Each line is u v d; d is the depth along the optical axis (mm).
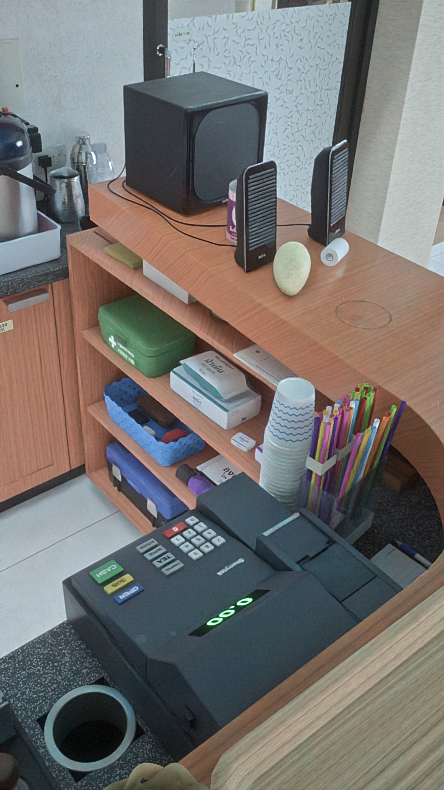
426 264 3636
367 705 714
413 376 1175
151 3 2238
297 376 1451
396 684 734
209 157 1585
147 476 2192
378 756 675
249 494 1132
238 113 1585
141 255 1655
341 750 677
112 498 2320
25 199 1912
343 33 2857
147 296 1702
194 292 1519
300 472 1167
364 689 727
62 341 2147
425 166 3221
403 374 1179
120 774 918
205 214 1650
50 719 969
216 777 635
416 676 742
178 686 841
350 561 996
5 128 1802
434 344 1256
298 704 693
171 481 2004
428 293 1401
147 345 1863
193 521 1100
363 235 3325
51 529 2360
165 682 870
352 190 3282
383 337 1266
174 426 2187
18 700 990
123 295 2126
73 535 2344
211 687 815
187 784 584
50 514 2412
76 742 1218
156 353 1871
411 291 1405
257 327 1374
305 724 689
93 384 2224
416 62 2844
